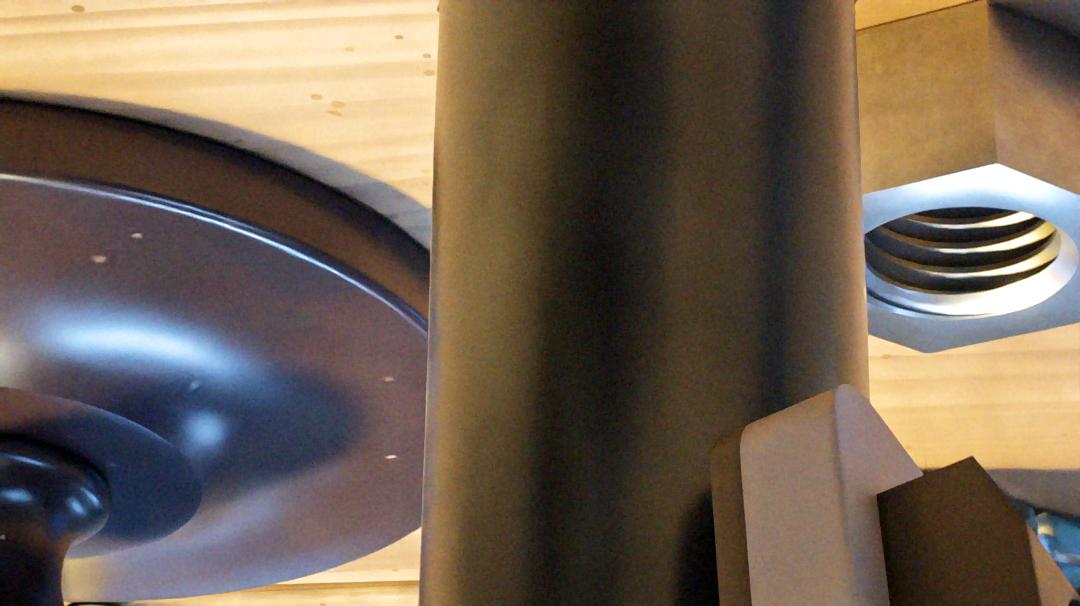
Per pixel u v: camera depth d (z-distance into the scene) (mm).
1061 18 244
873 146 240
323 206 270
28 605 281
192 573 336
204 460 294
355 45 250
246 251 266
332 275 270
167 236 264
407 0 243
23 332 275
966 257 260
